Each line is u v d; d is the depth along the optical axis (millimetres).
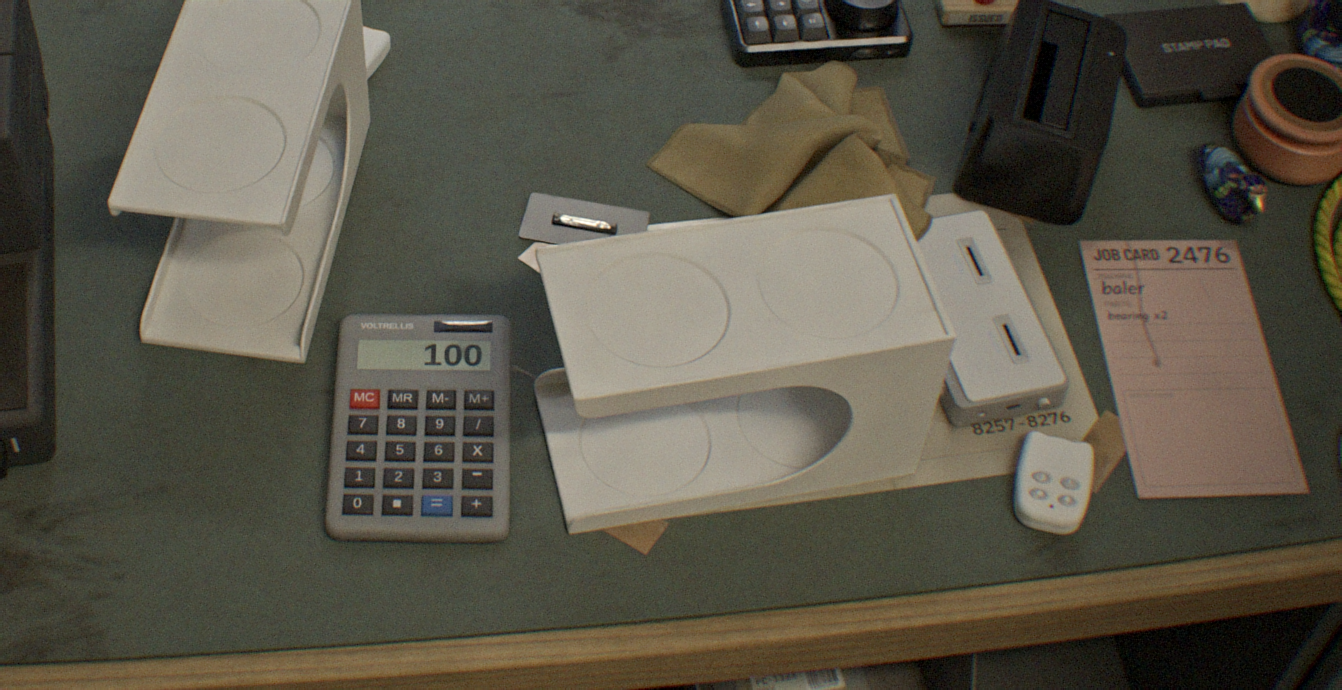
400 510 1002
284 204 1009
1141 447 1027
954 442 1037
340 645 965
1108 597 964
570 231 1151
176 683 950
